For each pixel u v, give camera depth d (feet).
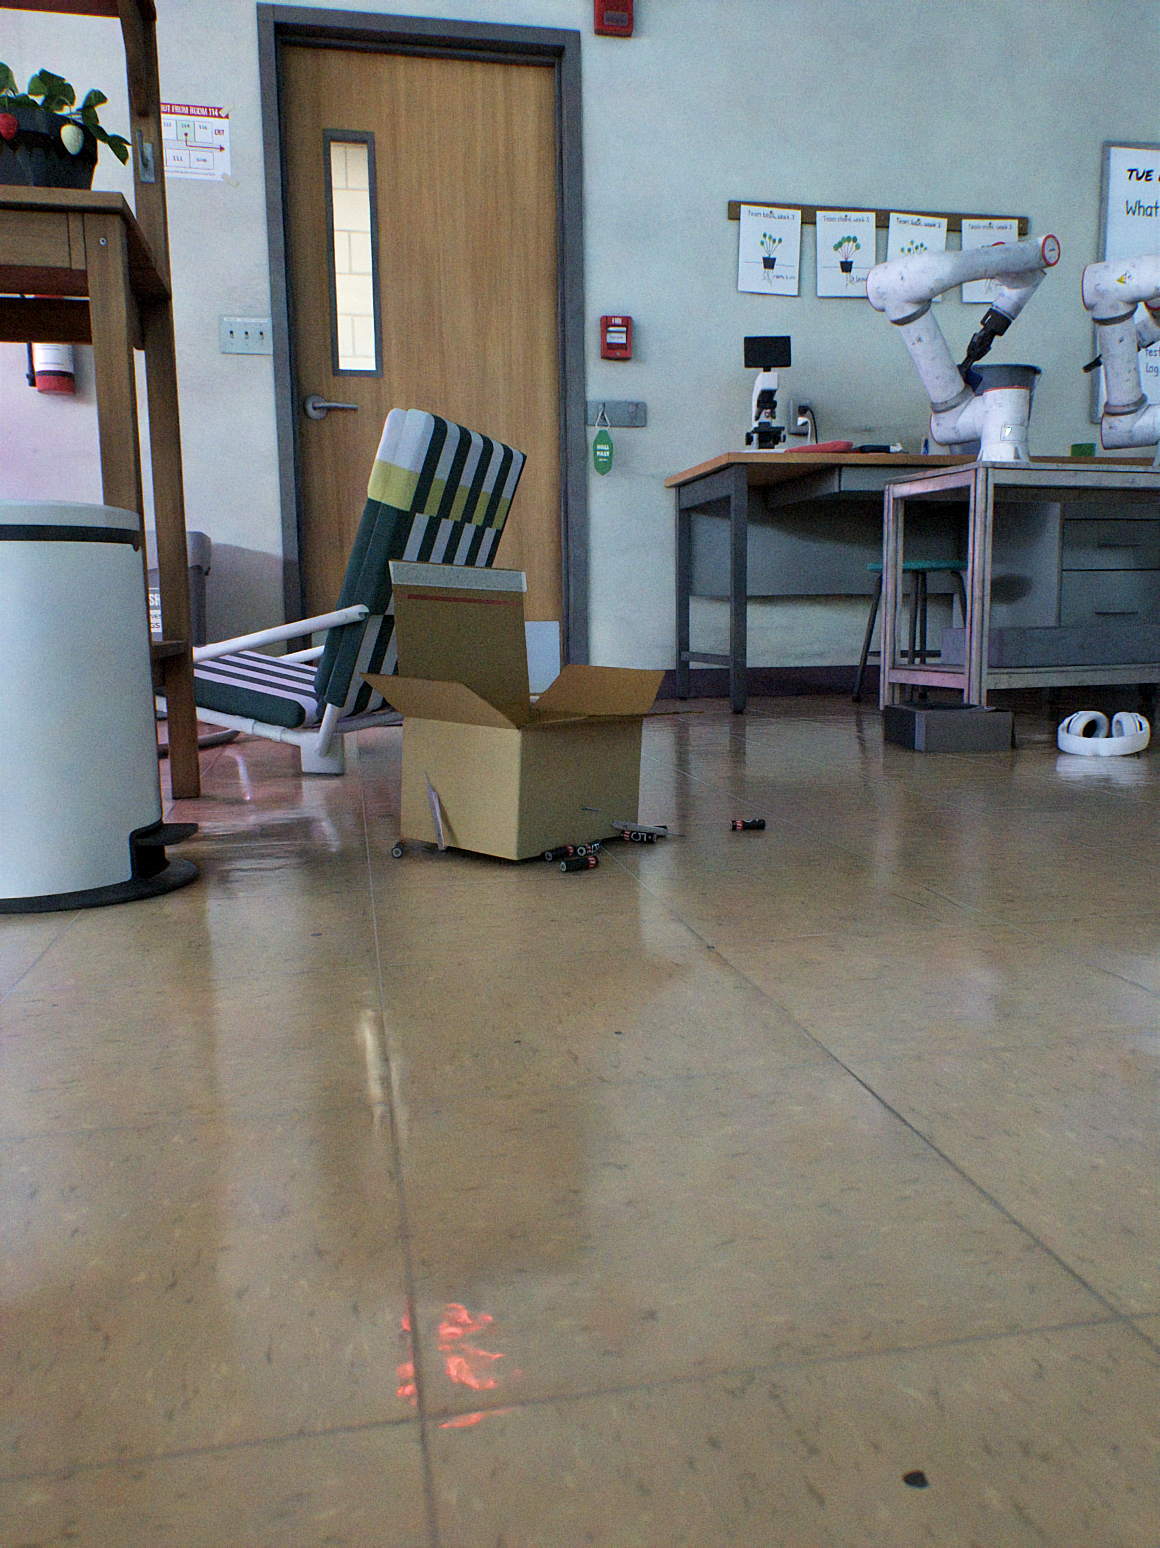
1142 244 14.261
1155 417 10.932
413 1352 1.648
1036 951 3.520
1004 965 3.387
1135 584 12.286
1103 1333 1.673
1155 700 12.644
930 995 3.133
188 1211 2.046
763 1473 1.410
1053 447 14.429
